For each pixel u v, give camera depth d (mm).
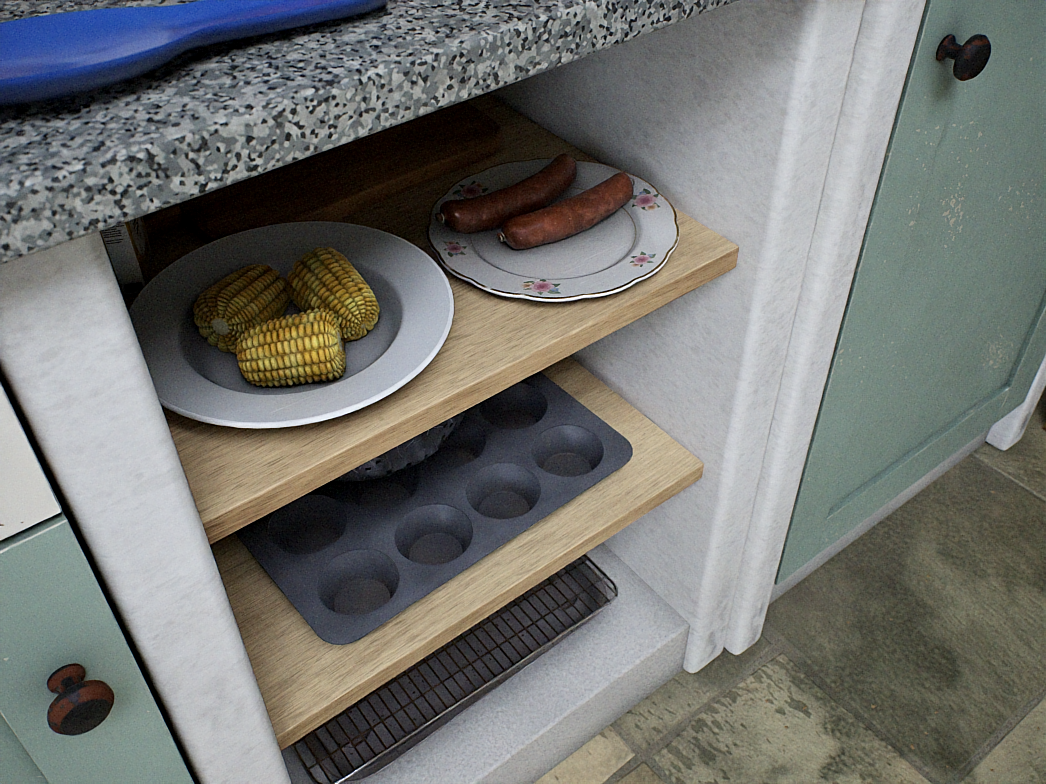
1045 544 1391
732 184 814
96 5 503
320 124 446
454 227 819
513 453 981
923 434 1270
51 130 412
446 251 807
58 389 477
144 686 614
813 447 1052
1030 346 1317
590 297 764
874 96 756
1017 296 1209
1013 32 854
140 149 403
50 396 476
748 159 789
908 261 970
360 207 876
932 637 1284
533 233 810
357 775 1028
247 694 696
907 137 823
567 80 928
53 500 500
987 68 860
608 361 1078
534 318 769
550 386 1051
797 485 1076
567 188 868
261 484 647
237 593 902
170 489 553
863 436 1146
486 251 823
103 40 462
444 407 709
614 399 1082
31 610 528
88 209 402
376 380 670
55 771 606
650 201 859
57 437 492
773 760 1166
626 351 1042
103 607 559
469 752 1068
